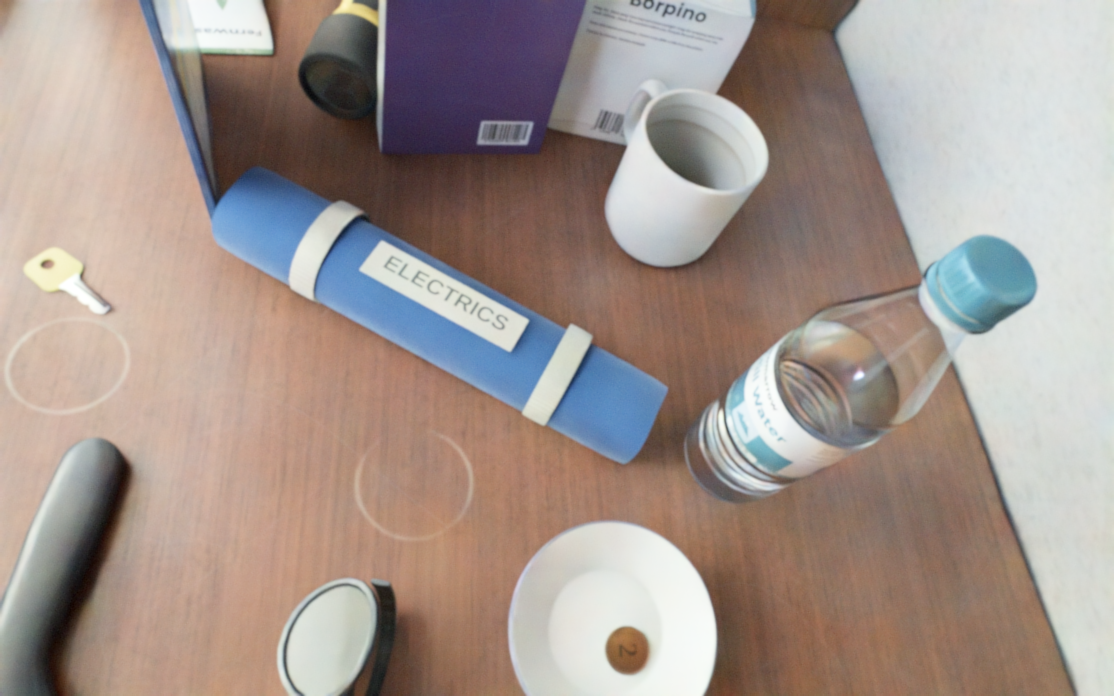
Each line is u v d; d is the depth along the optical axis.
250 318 0.403
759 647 0.391
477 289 0.389
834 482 0.447
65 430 0.356
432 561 0.370
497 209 0.476
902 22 0.587
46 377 0.364
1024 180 0.481
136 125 0.439
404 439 0.395
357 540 0.366
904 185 0.575
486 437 0.406
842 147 0.586
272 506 0.363
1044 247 0.466
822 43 0.641
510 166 0.494
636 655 0.364
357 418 0.393
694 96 0.443
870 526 0.440
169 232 0.414
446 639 0.356
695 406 0.447
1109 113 0.431
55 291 0.384
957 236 0.526
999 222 0.496
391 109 0.438
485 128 0.470
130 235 0.408
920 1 0.572
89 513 0.328
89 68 0.449
